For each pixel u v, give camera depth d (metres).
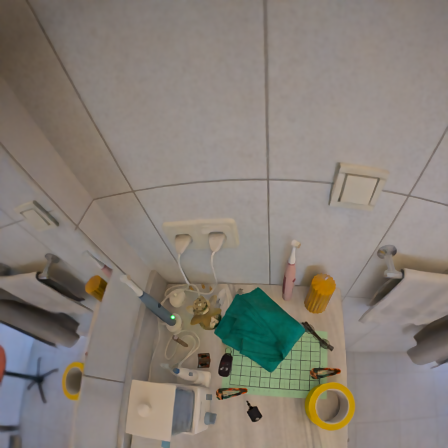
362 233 0.405
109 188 0.296
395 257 0.465
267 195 0.336
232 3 0.094
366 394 1.325
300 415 0.503
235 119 0.213
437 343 0.713
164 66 0.143
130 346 0.484
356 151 0.245
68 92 0.140
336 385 0.466
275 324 0.548
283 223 0.399
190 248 0.464
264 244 0.463
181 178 0.298
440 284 0.413
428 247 0.413
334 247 0.457
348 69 0.148
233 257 0.511
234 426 0.495
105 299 0.388
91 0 0.069
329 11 0.098
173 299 0.584
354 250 0.460
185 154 0.258
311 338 0.566
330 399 0.515
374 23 0.101
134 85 0.156
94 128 0.194
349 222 0.381
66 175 0.240
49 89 0.129
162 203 0.345
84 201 0.292
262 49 0.136
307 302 0.572
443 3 0.069
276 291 0.617
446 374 1.349
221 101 0.190
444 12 0.075
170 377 0.535
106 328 0.396
